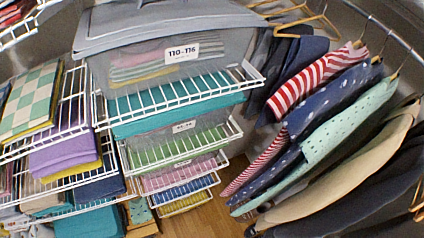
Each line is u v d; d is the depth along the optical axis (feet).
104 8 1.231
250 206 2.814
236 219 5.254
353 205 1.084
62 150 1.445
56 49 1.612
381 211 1.790
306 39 1.698
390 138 0.792
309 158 1.250
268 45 2.331
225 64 3.028
